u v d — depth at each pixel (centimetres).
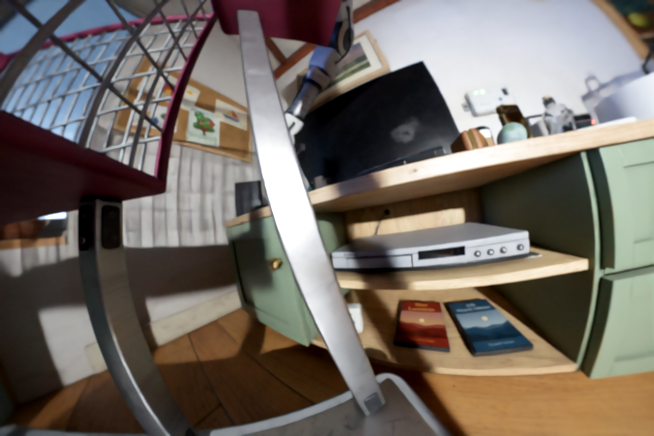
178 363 23.6
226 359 29.9
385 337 29.2
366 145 45.9
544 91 21.5
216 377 22.9
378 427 8.6
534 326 14.0
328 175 53.7
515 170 16.9
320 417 10.6
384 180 21.2
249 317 55.6
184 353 28.1
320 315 10.4
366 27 57.7
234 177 77.6
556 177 11.1
